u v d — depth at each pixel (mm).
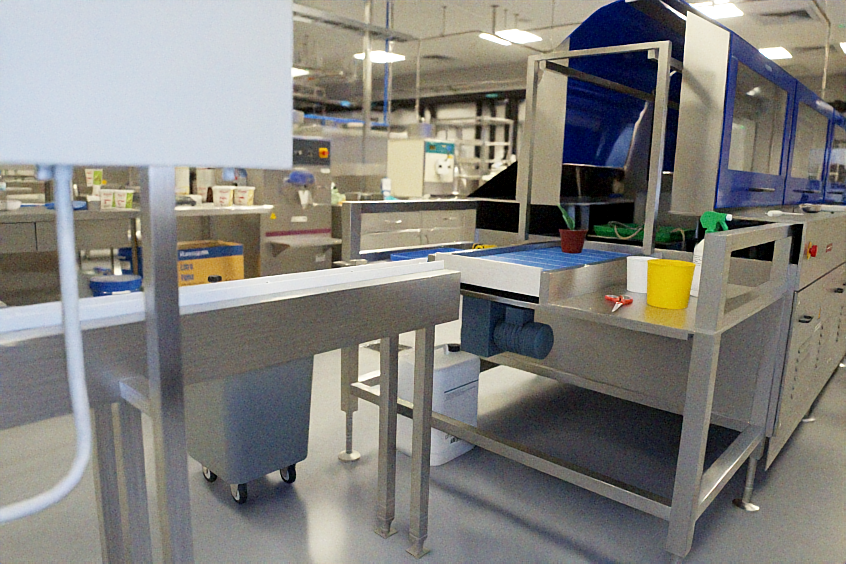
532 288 1635
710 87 2006
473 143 6094
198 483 2121
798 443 2597
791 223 1877
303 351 1320
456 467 2319
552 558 1767
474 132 9709
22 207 3241
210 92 901
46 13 723
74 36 751
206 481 2138
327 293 1348
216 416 1900
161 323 896
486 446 1858
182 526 968
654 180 1941
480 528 1914
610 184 3595
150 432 2513
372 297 1453
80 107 770
